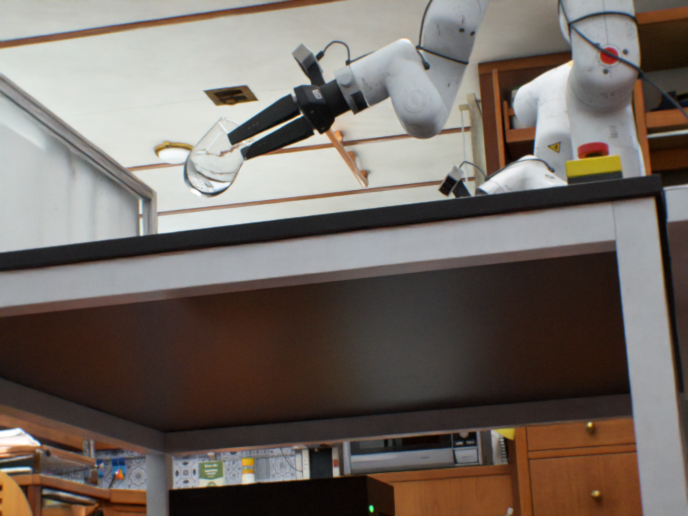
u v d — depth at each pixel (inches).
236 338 94.09
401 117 87.24
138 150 208.84
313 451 224.65
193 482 243.34
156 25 166.24
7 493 178.38
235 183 226.19
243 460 222.93
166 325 89.19
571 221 67.48
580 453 152.11
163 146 206.35
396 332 94.69
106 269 72.92
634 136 82.71
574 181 70.56
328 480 96.74
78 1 159.60
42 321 86.42
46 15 162.74
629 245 66.53
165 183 224.49
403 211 69.25
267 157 214.66
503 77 181.66
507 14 168.54
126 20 165.07
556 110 108.48
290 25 168.62
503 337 98.07
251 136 88.64
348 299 84.64
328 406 124.13
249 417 128.13
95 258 72.93
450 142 212.03
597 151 71.37
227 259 71.39
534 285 83.43
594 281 83.17
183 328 90.29
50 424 113.44
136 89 185.79
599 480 151.02
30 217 118.15
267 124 88.01
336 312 87.91
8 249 114.22
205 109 193.99
